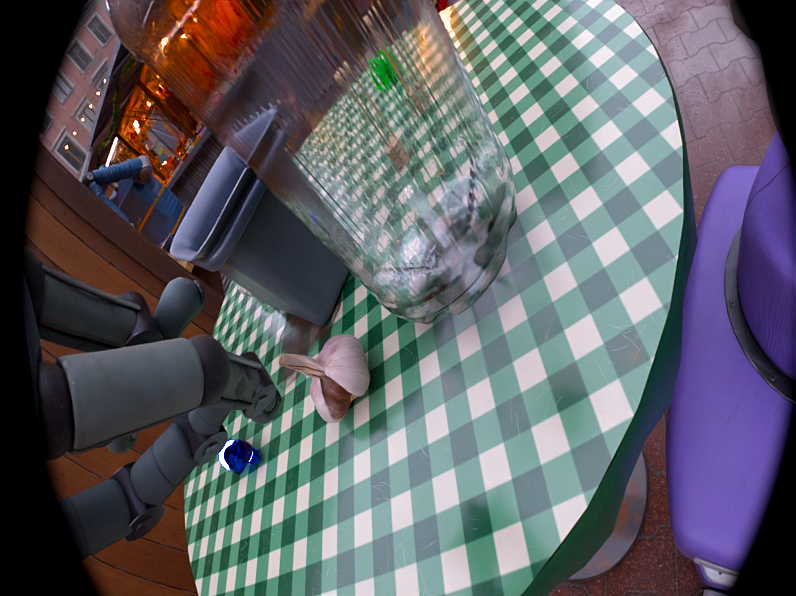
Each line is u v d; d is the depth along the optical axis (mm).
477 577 178
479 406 220
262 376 144
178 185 6579
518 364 215
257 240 301
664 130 213
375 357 302
